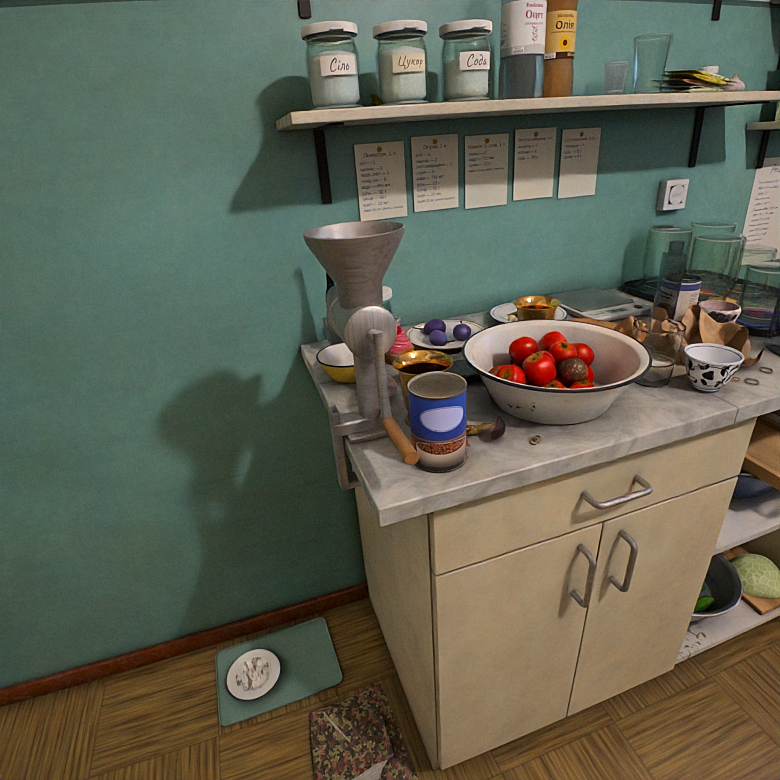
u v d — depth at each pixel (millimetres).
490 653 842
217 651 1361
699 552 925
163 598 1276
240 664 1297
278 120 867
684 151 1204
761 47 1149
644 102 901
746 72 1165
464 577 733
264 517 1268
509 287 1210
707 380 754
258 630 1408
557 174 1125
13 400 962
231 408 1115
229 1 807
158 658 1336
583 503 749
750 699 1128
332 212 1006
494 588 768
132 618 1272
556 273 1236
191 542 1231
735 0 1079
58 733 1176
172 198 905
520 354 801
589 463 672
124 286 941
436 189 1049
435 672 840
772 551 1301
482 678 868
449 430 613
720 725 1084
